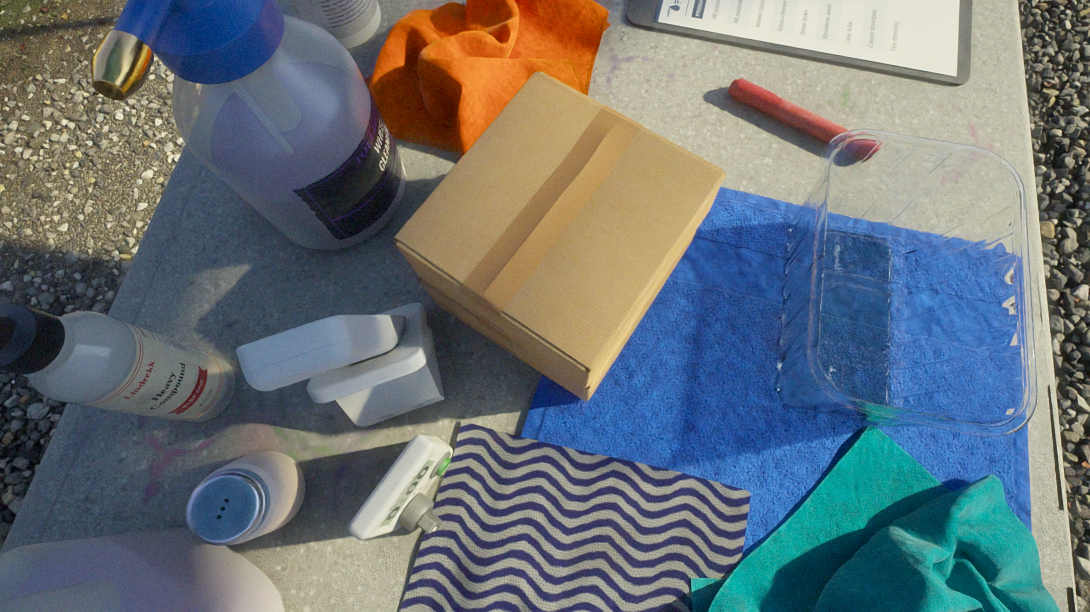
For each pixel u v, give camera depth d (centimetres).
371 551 38.6
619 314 31.5
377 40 52.8
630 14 52.6
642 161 34.6
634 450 40.0
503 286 32.3
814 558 37.3
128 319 44.5
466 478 39.8
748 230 45.2
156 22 25.2
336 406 41.9
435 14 53.0
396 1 54.2
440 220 34.2
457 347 43.1
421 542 38.7
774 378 41.4
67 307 124.8
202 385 38.3
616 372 41.8
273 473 33.4
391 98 49.2
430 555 38.2
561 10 50.1
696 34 51.7
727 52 51.4
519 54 50.1
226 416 41.8
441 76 44.7
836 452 39.6
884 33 51.1
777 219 45.5
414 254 33.6
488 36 47.5
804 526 37.9
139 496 40.1
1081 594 102.6
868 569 34.6
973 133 48.0
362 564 38.4
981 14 52.1
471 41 47.4
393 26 48.7
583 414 40.9
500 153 35.5
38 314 27.7
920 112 48.8
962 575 35.7
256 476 31.3
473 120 46.9
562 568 37.5
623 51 51.7
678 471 39.4
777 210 45.7
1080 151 131.2
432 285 39.1
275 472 33.9
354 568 38.3
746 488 39.0
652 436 40.2
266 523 31.9
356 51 52.4
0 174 136.3
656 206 33.6
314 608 37.6
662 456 39.8
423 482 37.0
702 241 45.0
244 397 42.2
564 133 35.7
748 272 44.1
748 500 38.6
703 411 40.7
